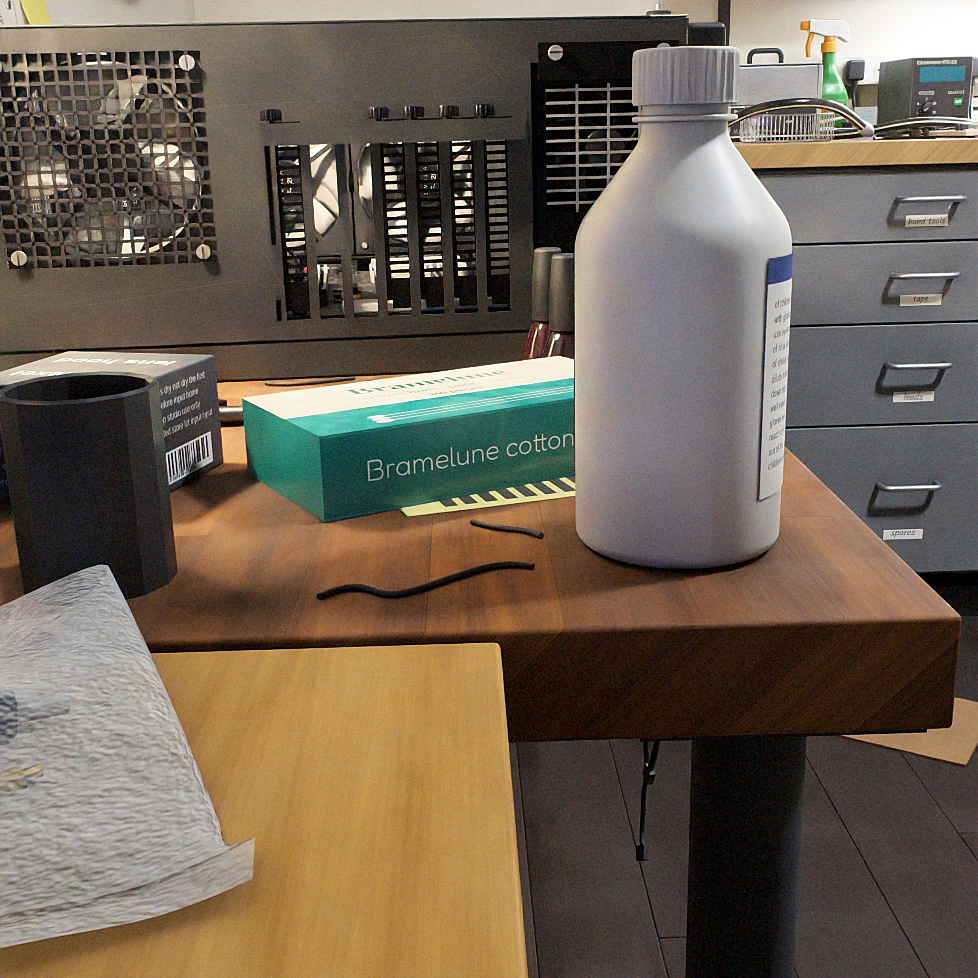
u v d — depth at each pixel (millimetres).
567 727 375
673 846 1582
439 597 392
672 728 375
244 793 282
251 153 709
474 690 331
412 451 482
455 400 516
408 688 333
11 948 230
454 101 713
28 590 399
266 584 407
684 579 402
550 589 397
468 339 753
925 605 376
